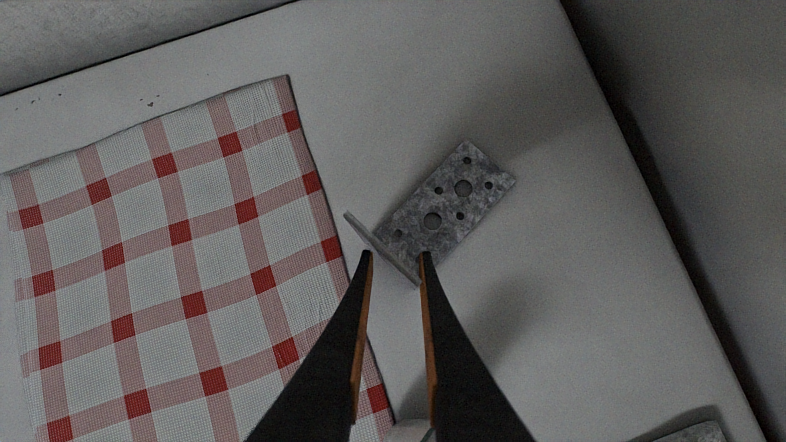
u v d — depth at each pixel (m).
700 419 0.221
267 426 0.094
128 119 0.272
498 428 0.094
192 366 0.237
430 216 0.249
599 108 0.257
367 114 0.264
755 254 0.215
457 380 0.108
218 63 0.276
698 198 0.240
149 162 0.261
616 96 0.283
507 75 0.264
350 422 0.109
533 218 0.246
